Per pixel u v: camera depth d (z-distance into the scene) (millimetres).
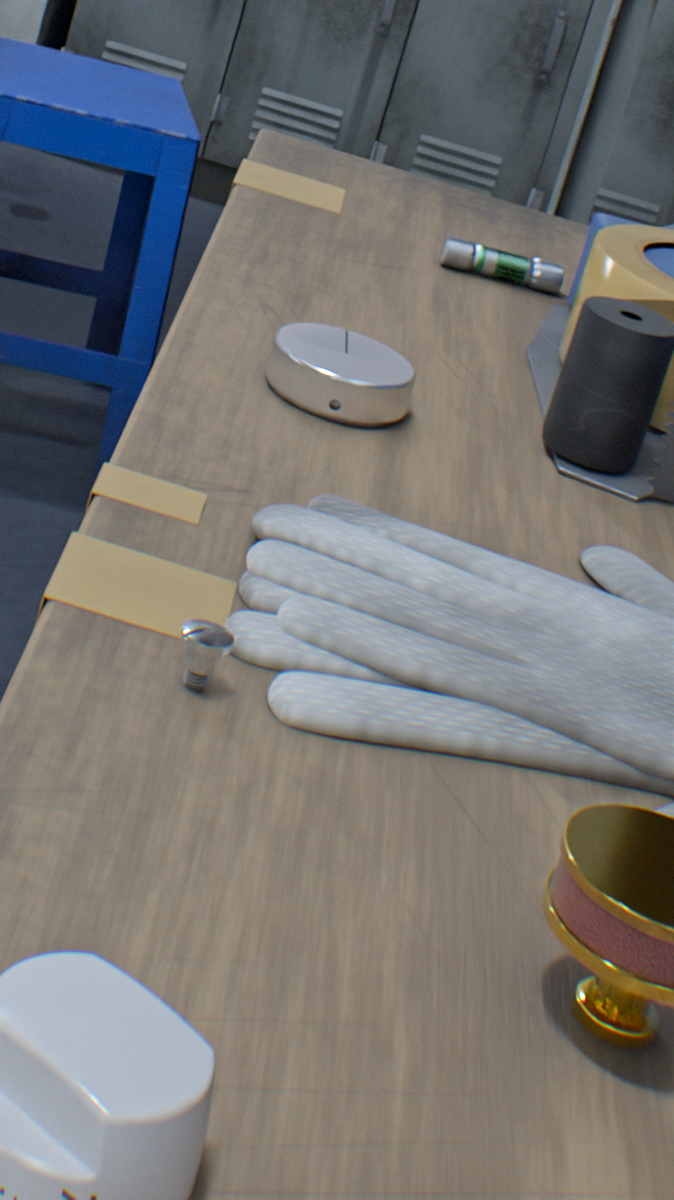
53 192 3785
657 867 427
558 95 3870
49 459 2700
